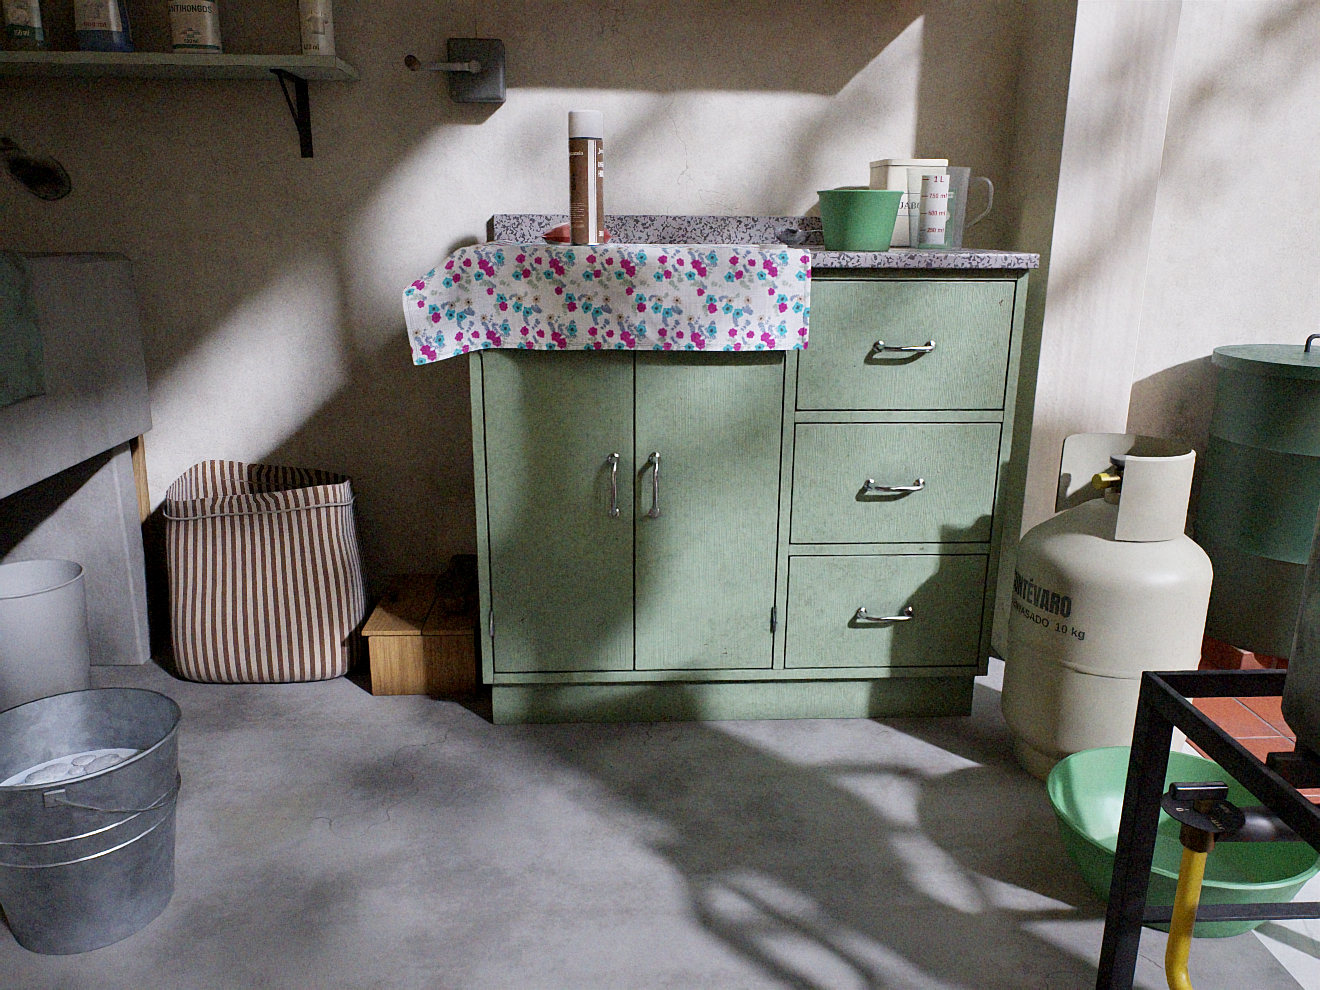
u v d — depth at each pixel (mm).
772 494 1807
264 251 2154
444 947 1341
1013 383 1774
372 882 1471
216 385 2224
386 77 2074
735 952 1336
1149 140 1943
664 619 1861
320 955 1325
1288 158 2210
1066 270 2002
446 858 1528
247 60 1871
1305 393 1969
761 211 2183
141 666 2174
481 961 1316
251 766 1780
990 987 1278
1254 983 1288
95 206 2112
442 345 1657
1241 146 2198
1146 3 1877
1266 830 950
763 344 1692
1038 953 1338
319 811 1647
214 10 1921
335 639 2078
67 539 2091
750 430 1774
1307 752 950
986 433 1797
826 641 1889
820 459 1794
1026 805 1678
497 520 1794
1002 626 2245
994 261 1691
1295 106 2181
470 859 1526
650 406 1753
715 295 1667
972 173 2185
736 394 1755
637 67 2093
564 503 1792
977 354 1758
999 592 2261
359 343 2215
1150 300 2279
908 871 1505
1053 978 1294
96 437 1880
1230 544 2130
